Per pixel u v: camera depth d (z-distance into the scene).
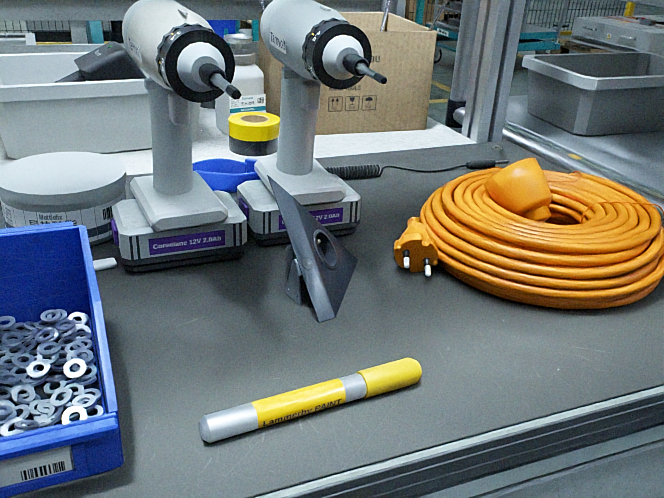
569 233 0.517
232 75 0.428
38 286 0.435
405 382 0.410
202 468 0.350
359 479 0.353
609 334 0.482
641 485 0.511
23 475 0.319
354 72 0.438
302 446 0.367
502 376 0.431
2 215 0.612
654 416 0.435
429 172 0.768
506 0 0.802
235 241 0.544
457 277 0.541
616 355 0.459
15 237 0.416
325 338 0.460
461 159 0.814
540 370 0.439
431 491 0.411
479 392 0.416
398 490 0.368
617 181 0.811
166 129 0.502
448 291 0.526
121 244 0.514
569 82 0.934
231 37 0.836
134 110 0.757
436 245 0.538
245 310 0.487
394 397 0.407
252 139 0.781
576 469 0.469
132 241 0.510
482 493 0.444
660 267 0.521
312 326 0.473
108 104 0.741
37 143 0.730
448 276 0.548
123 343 0.444
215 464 0.352
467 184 0.602
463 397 0.411
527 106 1.098
